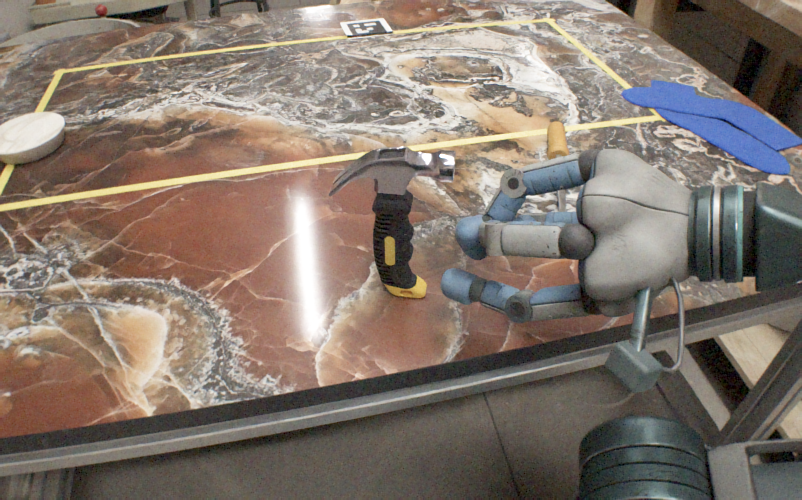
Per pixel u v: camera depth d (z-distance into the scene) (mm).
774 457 1117
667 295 502
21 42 1624
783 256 286
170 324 486
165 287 520
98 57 941
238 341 471
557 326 479
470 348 463
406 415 1236
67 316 493
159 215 603
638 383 291
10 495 1078
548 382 1293
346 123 745
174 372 447
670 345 543
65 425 408
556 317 389
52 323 486
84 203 621
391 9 1081
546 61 890
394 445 1181
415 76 850
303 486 1112
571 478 1112
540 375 519
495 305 412
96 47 977
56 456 447
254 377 444
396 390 481
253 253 555
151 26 1046
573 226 332
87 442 422
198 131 737
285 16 1062
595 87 820
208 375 445
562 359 520
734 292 503
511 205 399
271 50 937
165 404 424
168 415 420
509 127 732
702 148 692
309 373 446
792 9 838
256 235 575
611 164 345
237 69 882
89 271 537
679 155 680
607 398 1255
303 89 823
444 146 698
